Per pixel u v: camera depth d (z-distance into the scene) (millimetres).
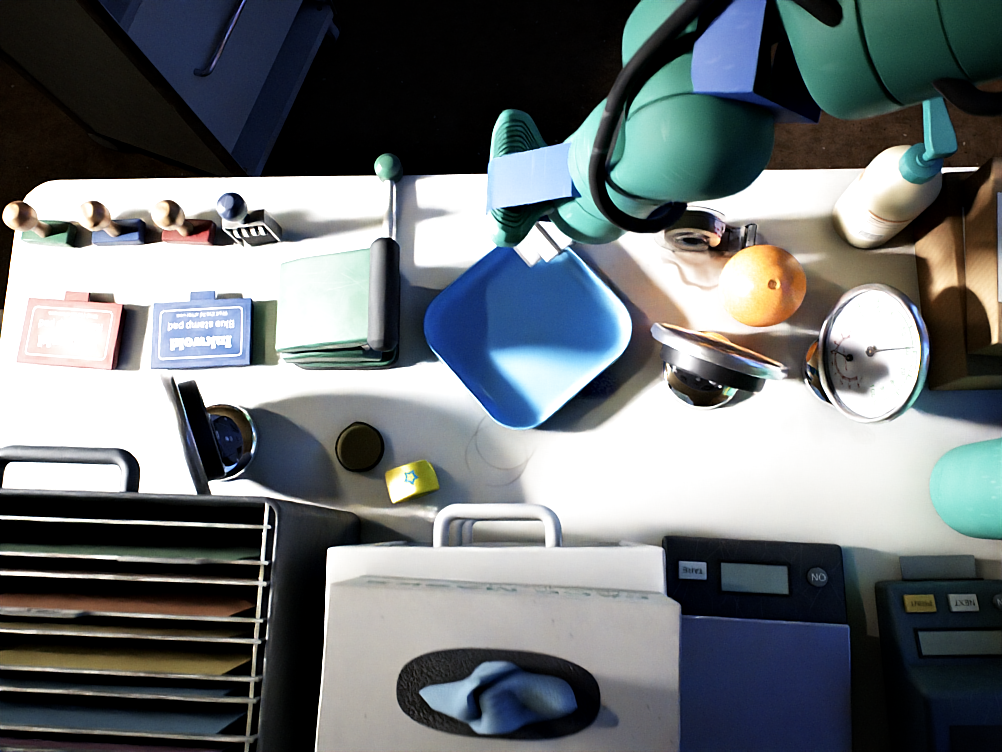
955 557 748
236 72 1386
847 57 304
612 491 791
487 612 433
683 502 785
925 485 773
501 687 403
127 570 661
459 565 521
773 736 705
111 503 664
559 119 1669
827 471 781
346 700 429
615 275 832
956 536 762
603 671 423
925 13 281
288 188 875
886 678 729
